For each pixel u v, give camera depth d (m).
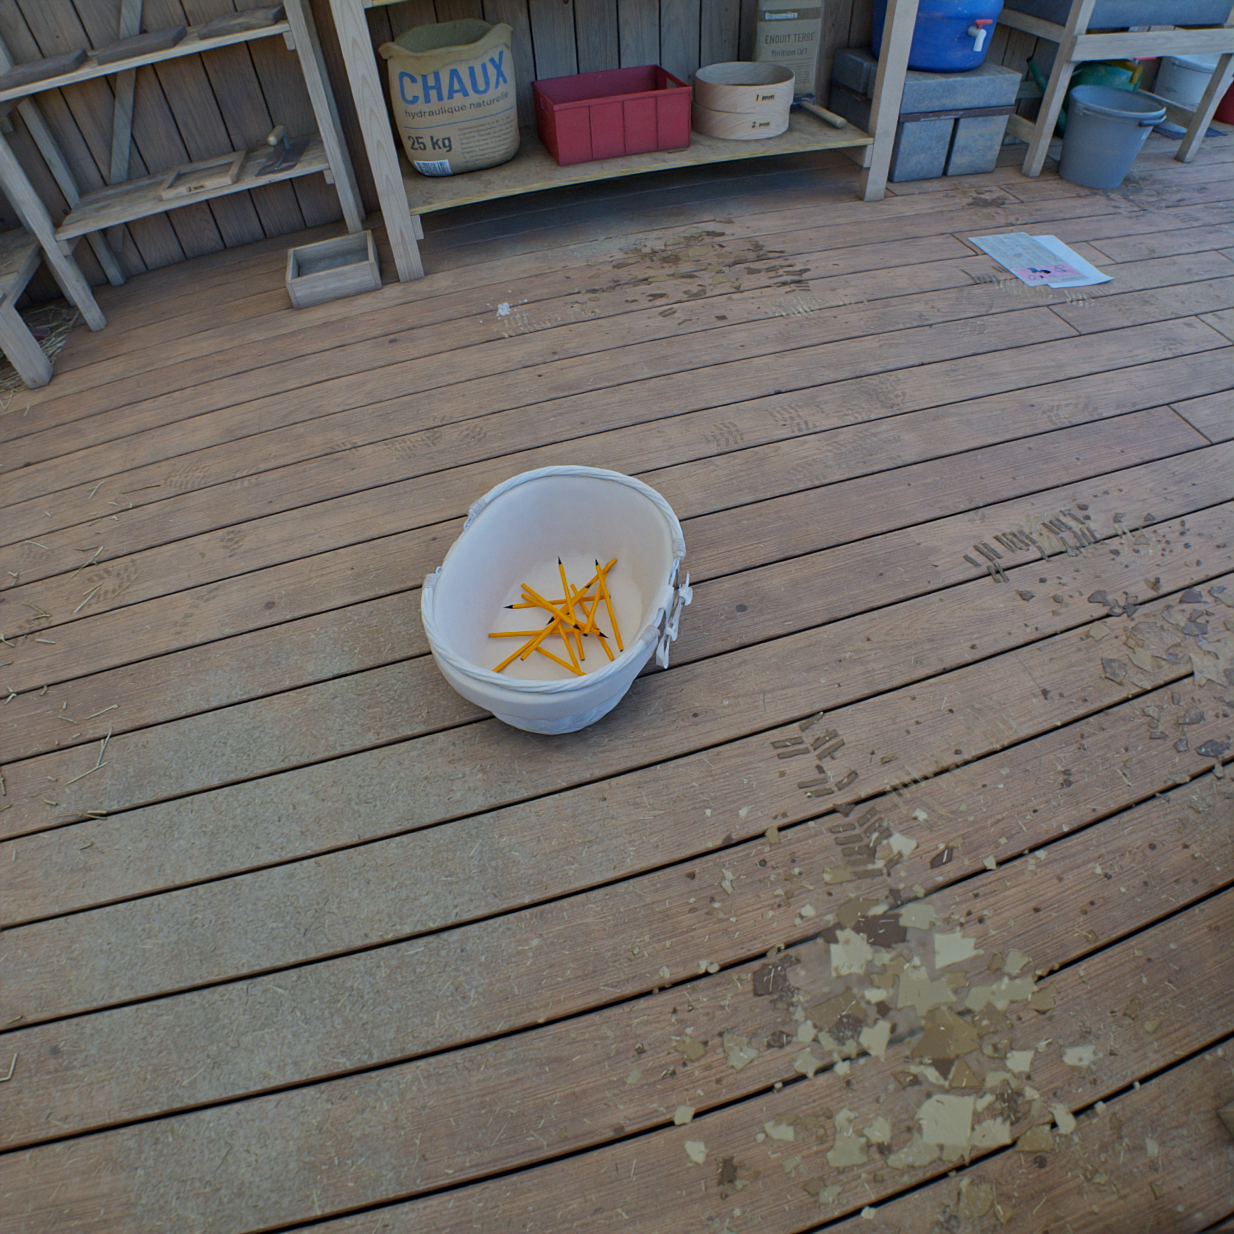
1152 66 2.592
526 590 1.198
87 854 0.972
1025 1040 0.758
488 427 1.522
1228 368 1.538
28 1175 0.716
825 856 0.921
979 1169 0.683
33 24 1.659
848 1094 0.744
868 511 1.303
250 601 1.263
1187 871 0.856
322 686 1.140
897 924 0.856
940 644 1.113
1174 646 1.075
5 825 1.005
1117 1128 0.689
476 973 0.857
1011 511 1.282
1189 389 1.491
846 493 1.335
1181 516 1.264
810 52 2.129
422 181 1.956
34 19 1.652
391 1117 0.756
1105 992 0.779
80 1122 0.752
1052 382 1.532
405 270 1.950
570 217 2.171
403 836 0.976
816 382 1.554
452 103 1.791
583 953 0.866
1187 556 1.188
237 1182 0.714
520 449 1.472
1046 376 1.538
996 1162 0.685
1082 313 1.703
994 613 1.143
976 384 1.527
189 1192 0.707
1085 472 1.337
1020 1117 0.708
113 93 1.847
